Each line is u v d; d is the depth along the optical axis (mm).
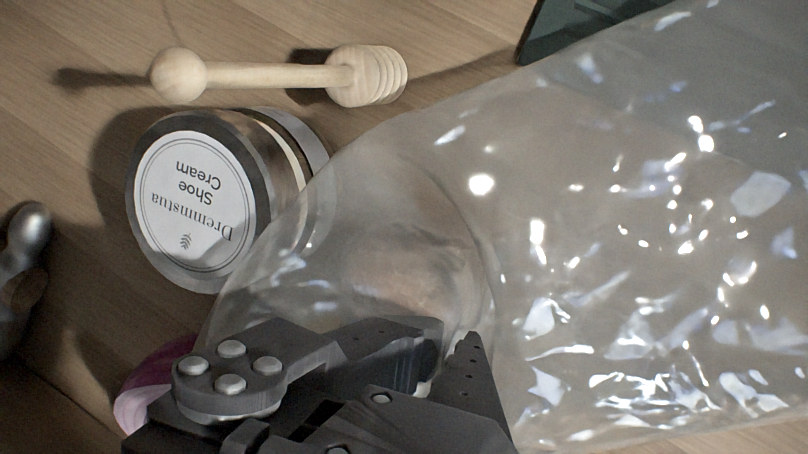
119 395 258
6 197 347
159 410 136
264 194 225
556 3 221
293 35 264
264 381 136
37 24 315
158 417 133
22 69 325
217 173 230
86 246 332
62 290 345
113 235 323
